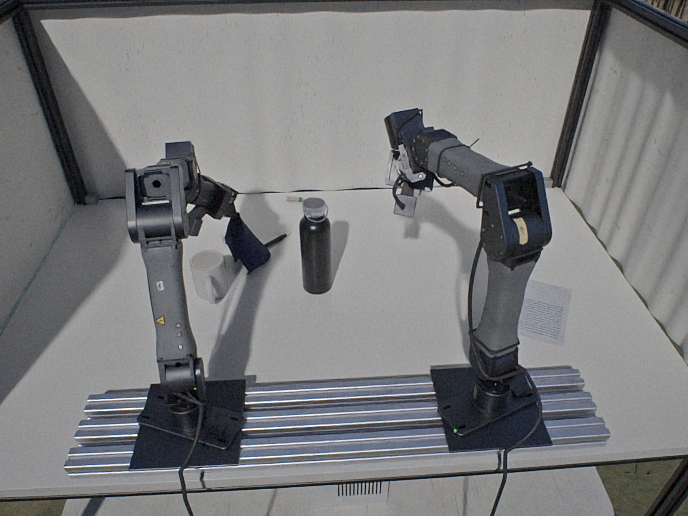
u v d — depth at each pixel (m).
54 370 1.151
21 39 1.356
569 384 1.075
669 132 1.207
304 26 1.425
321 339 1.225
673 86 1.176
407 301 1.324
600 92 1.482
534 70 1.536
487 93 1.570
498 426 0.991
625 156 1.380
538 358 1.181
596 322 1.267
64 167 1.582
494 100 1.590
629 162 1.367
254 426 0.998
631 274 1.367
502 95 1.585
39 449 1.002
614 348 1.203
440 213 1.628
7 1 1.282
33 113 1.431
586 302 1.321
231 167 1.665
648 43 1.263
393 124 1.030
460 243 1.510
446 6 1.417
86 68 1.451
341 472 0.973
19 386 1.117
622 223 1.402
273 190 1.724
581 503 1.476
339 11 1.408
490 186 0.782
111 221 1.595
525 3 1.428
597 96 1.496
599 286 1.368
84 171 1.640
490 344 0.913
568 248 1.493
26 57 1.384
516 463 0.997
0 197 1.262
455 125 1.632
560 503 1.477
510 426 0.991
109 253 1.473
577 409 1.028
